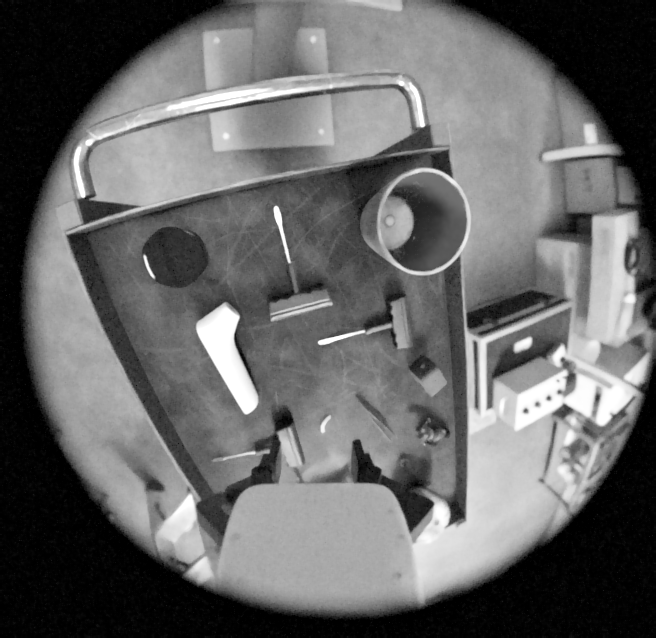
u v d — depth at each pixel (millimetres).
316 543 118
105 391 1083
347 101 1047
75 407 1060
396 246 370
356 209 351
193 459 382
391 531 130
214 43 858
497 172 1302
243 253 329
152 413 319
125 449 1170
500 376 1233
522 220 1416
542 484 2189
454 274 385
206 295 330
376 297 390
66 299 954
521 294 1491
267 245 334
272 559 108
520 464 2044
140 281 306
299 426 413
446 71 1109
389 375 432
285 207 328
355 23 966
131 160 905
